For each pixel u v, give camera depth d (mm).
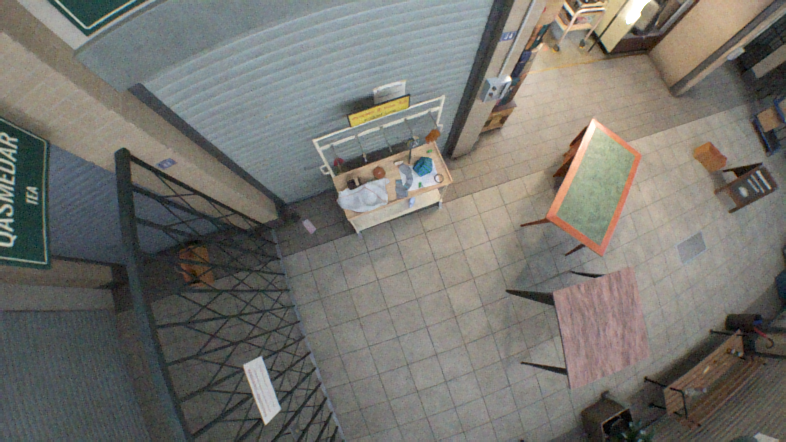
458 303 3338
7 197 668
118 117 1100
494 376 3195
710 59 2891
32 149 802
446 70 2052
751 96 3826
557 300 2288
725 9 2338
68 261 2503
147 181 1655
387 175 2770
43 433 1684
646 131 3667
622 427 2625
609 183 2758
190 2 893
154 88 1276
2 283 1838
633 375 3136
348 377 3219
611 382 3133
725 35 2516
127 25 843
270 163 2490
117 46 898
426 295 3360
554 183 3548
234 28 1096
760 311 3176
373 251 3444
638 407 3057
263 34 1272
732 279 3284
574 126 3674
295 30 1322
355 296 3366
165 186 1798
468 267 3401
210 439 3080
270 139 2158
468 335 3278
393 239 3463
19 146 739
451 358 3240
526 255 3412
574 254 3403
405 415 3139
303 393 3190
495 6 1498
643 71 3844
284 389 3198
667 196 3506
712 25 2629
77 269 2603
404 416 3137
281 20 1234
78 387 2329
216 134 1851
